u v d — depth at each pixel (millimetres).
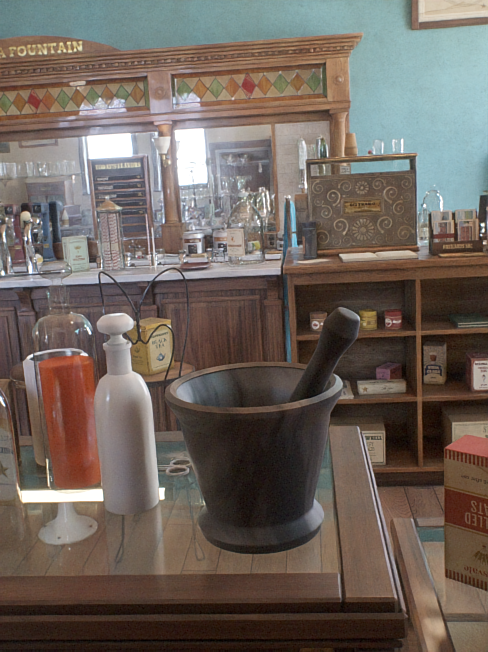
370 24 5647
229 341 3406
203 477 771
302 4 5657
